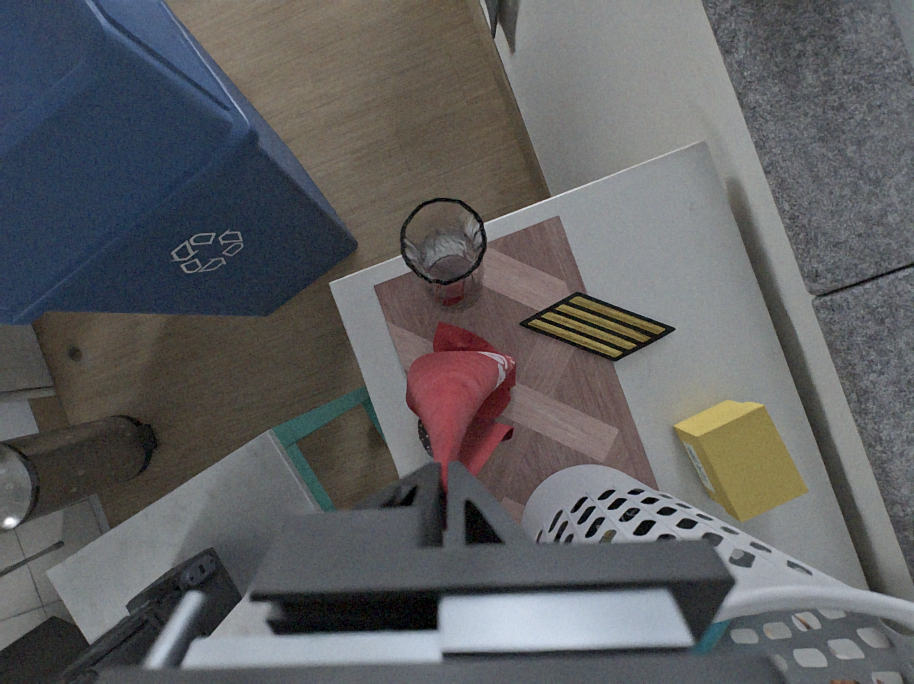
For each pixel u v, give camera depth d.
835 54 0.381
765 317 0.448
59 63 0.401
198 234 0.657
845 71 0.381
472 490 0.108
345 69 1.209
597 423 0.458
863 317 0.385
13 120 0.390
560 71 0.783
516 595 0.060
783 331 0.468
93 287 0.606
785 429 0.449
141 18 0.440
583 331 0.454
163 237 0.611
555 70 0.802
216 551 0.532
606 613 0.057
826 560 0.450
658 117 0.549
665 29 0.480
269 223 0.766
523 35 0.895
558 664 0.050
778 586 0.163
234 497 0.529
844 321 0.386
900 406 0.385
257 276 0.935
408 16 1.194
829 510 0.448
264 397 1.247
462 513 0.101
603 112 0.682
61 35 0.388
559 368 0.459
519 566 0.062
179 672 0.053
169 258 0.665
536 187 1.166
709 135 0.472
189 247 0.672
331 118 1.215
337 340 1.230
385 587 0.061
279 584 0.063
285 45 1.218
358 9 1.202
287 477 0.524
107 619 0.543
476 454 0.228
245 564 0.530
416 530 0.070
